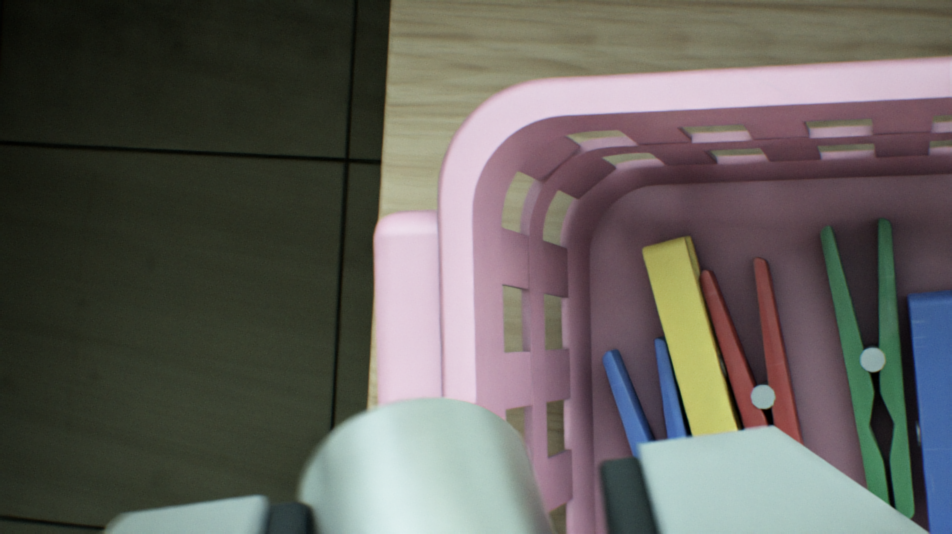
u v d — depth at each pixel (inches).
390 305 12.27
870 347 13.83
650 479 2.56
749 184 14.50
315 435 49.21
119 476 50.78
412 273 12.21
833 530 2.28
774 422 14.03
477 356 12.09
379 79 48.48
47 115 51.11
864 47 14.39
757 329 14.51
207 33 49.76
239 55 49.53
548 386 13.92
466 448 2.64
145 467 50.56
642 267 14.75
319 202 49.01
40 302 51.29
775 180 14.45
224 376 49.87
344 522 2.55
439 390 12.18
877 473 13.83
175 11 49.99
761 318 14.04
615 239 14.80
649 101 11.68
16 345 51.52
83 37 50.75
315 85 48.97
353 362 48.90
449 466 2.59
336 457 2.68
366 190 48.67
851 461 14.34
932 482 13.66
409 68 15.39
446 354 12.08
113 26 50.50
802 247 14.40
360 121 48.65
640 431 14.30
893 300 13.77
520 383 13.15
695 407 14.11
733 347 14.10
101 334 50.81
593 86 11.78
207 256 49.91
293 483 49.41
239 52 49.52
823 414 14.39
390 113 15.44
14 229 51.45
